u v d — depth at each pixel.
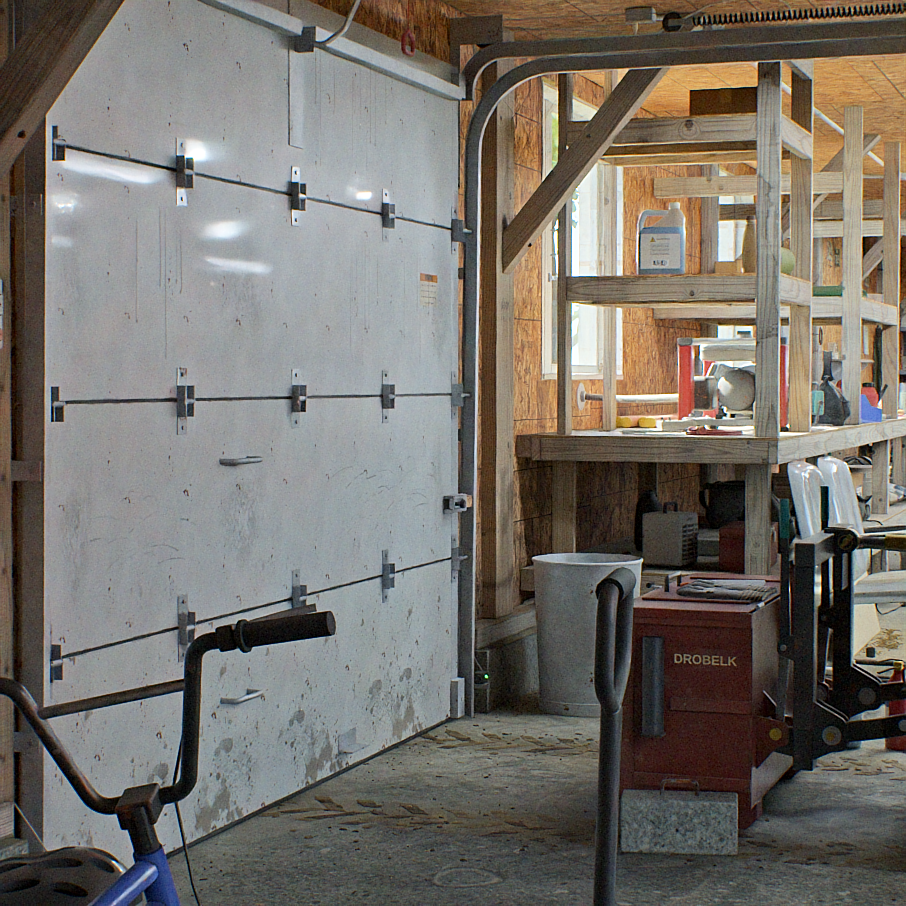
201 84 5.008
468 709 6.980
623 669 1.969
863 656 8.516
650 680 5.171
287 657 5.562
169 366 4.867
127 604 4.683
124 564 4.666
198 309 5.011
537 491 7.993
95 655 4.543
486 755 6.269
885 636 9.180
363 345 6.068
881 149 11.217
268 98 5.390
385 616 6.276
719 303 7.834
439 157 6.691
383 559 6.246
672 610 5.185
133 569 4.708
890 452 18.991
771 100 7.339
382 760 6.185
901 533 7.673
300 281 5.611
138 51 4.694
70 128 4.404
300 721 5.654
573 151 7.213
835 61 8.119
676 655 5.204
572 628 6.973
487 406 7.300
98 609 4.553
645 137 7.511
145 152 4.735
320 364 5.755
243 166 5.247
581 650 6.971
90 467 4.510
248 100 5.270
